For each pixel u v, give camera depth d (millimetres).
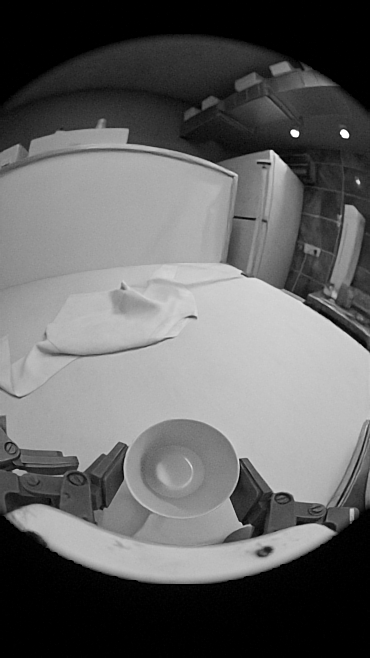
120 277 596
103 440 129
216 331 348
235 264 1216
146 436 83
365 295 646
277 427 153
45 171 310
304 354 288
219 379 235
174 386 218
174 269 738
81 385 190
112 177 488
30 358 183
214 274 742
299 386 213
